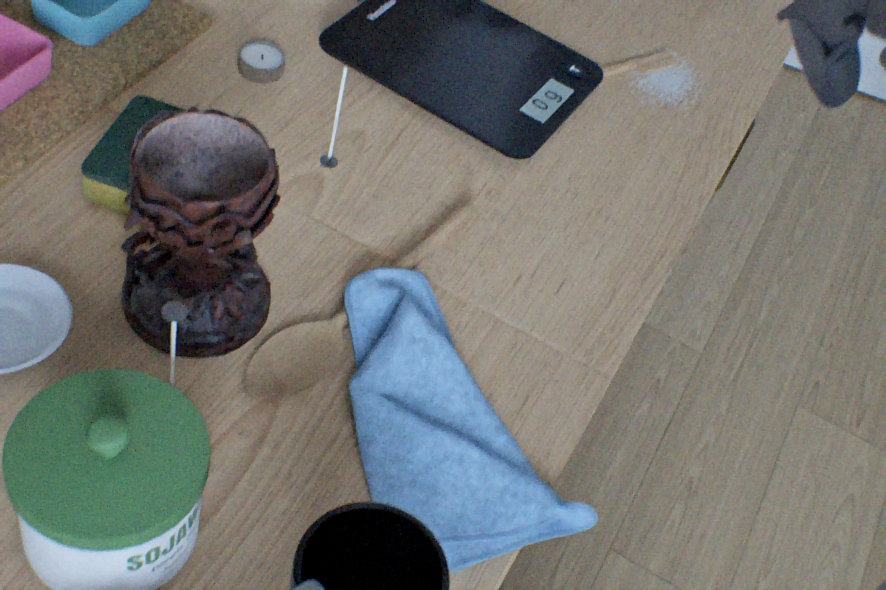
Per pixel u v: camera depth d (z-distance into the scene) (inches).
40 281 28.88
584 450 73.12
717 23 44.56
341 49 37.56
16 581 24.38
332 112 36.47
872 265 90.84
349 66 37.34
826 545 72.06
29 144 32.26
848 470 76.46
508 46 39.56
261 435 28.01
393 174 35.14
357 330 30.34
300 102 36.47
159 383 24.29
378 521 23.04
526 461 28.86
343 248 32.67
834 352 83.54
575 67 39.37
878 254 91.89
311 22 39.35
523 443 29.45
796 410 79.05
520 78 38.50
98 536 21.75
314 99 36.71
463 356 30.95
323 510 26.99
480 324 31.83
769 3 46.35
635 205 36.47
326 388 29.33
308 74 37.47
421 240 32.94
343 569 24.09
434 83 37.38
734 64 42.92
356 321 30.43
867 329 85.86
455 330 31.50
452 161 36.08
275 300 30.90
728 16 45.06
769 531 71.89
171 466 23.05
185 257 27.83
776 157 97.63
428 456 28.00
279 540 26.25
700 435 75.86
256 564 25.75
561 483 71.09
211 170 28.09
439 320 31.39
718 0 45.70
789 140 99.62
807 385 80.82
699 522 71.26
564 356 31.68
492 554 26.94
